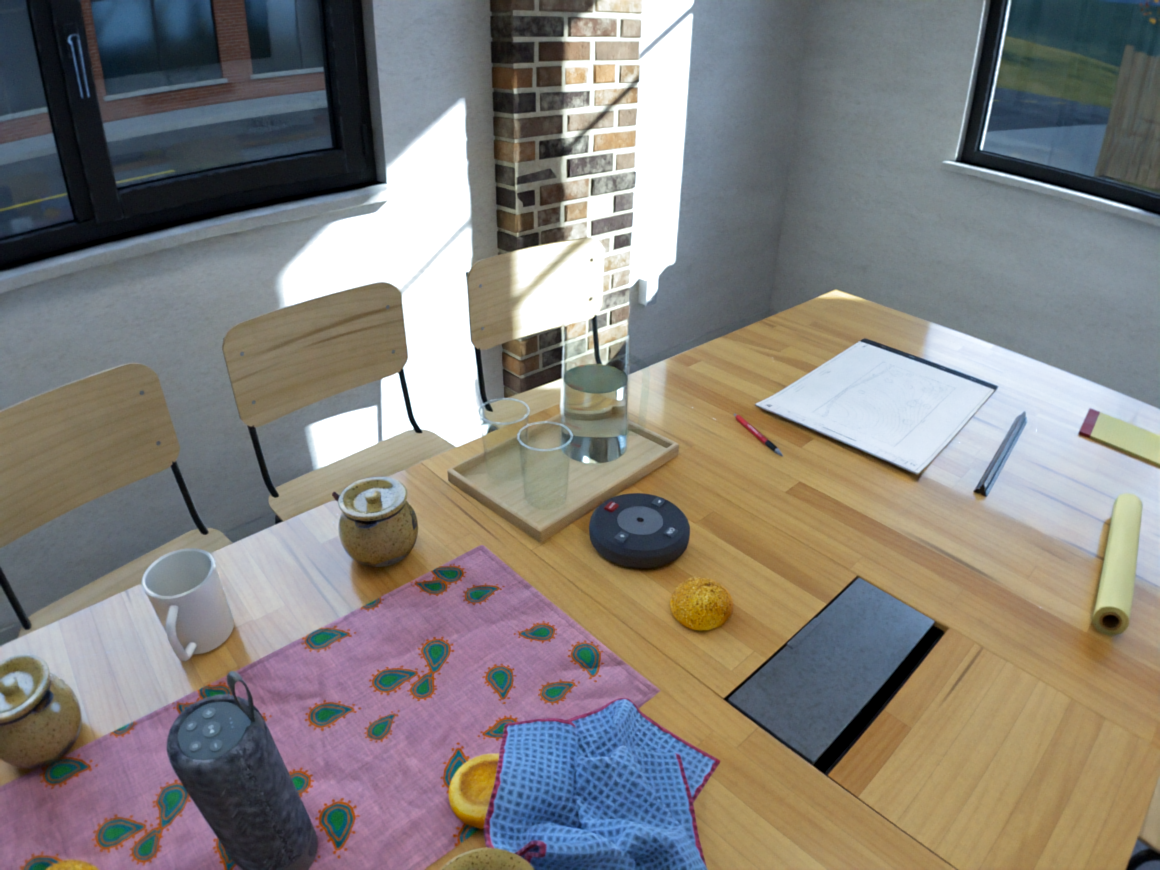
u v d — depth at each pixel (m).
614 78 2.068
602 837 0.522
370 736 0.665
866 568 0.884
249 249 1.653
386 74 1.693
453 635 0.782
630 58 2.077
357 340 1.532
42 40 1.188
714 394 1.278
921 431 1.173
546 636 0.784
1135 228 2.104
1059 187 2.248
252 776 0.452
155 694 0.690
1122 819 0.565
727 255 3.017
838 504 1.000
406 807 0.602
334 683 0.718
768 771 0.639
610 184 2.243
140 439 1.231
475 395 2.370
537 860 0.501
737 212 2.939
